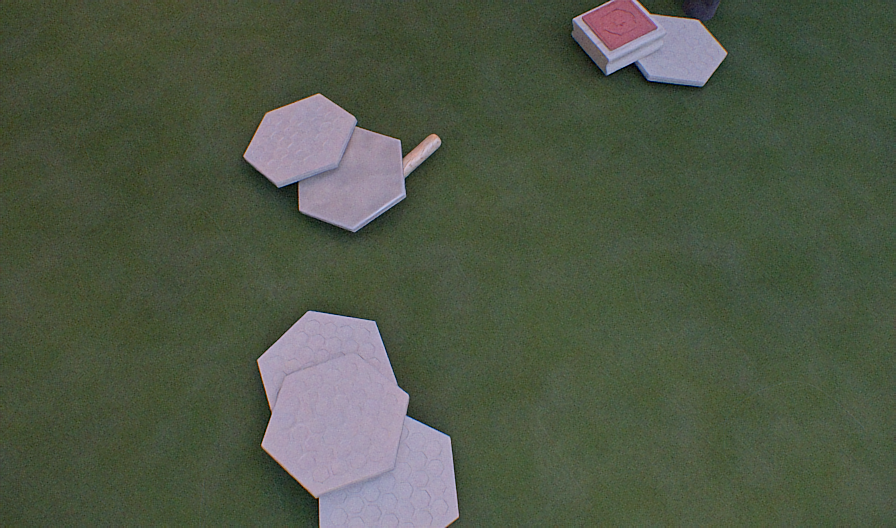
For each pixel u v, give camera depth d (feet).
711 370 2.016
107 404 1.904
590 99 2.560
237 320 2.048
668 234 2.259
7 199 2.244
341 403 1.830
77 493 1.781
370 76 2.583
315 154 2.232
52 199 2.250
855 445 1.915
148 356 1.981
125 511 1.762
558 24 2.767
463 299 2.110
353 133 2.295
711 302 2.133
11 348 1.979
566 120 2.502
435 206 2.286
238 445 1.858
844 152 2.467
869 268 2.217
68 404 1.901
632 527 1.783
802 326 2.101
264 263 2.152
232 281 2.116
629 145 2.451
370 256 2.178
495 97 2.549
